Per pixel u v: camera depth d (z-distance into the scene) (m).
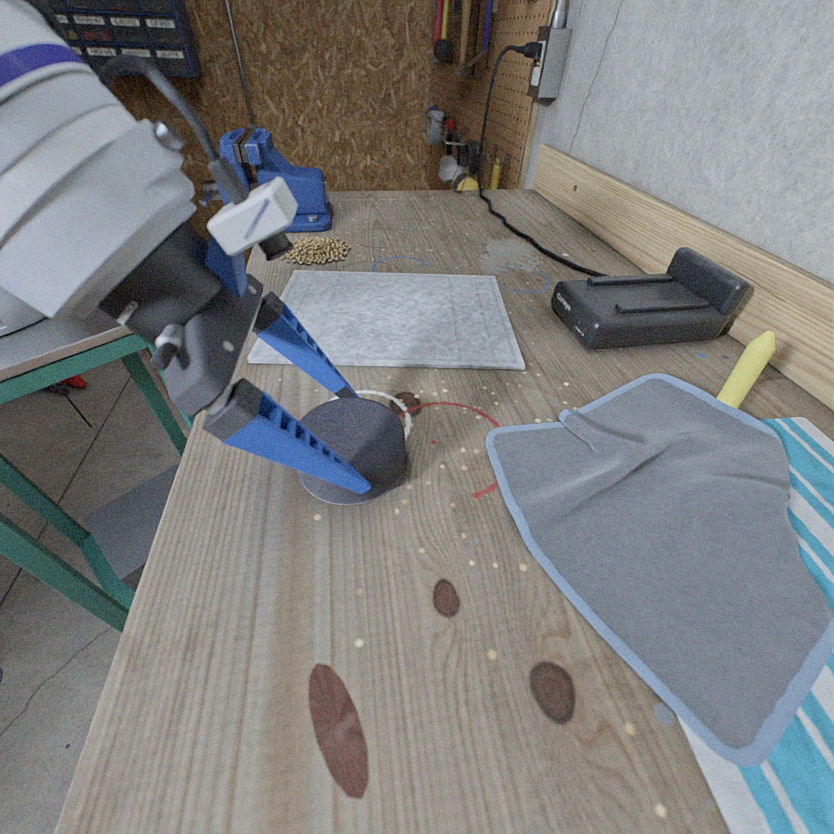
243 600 0.236
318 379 0.314
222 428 0.191
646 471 0.315
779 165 0.423
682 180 0.544
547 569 0.255
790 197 0.415
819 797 0.181
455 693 0.206
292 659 0.215
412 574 0.251
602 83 0.684
